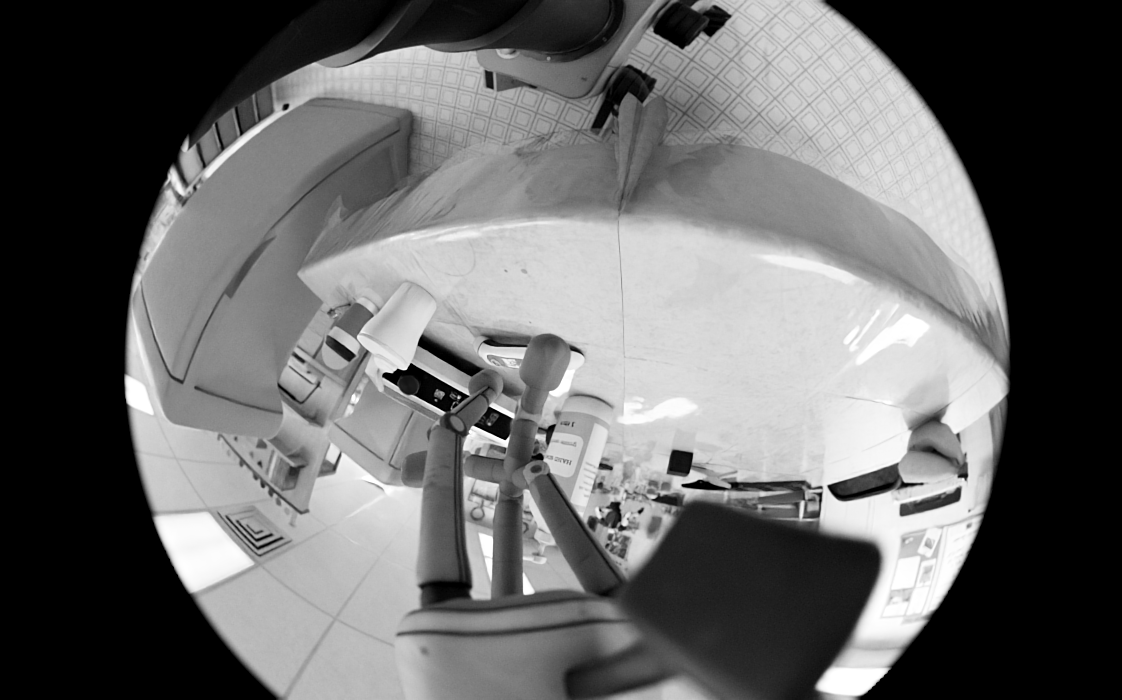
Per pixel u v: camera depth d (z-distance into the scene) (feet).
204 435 2.278
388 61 1.118
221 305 0.782
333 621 1.816
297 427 4.478
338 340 1.024
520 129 2.068
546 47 0.526
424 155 2.484
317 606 1.866
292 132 1.037
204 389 0.705
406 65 1.241
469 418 0.405
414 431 4.319
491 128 2.091
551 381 0.416
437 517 0.213
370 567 4.500
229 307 0.892
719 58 0.868
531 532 15.988
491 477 0.426
